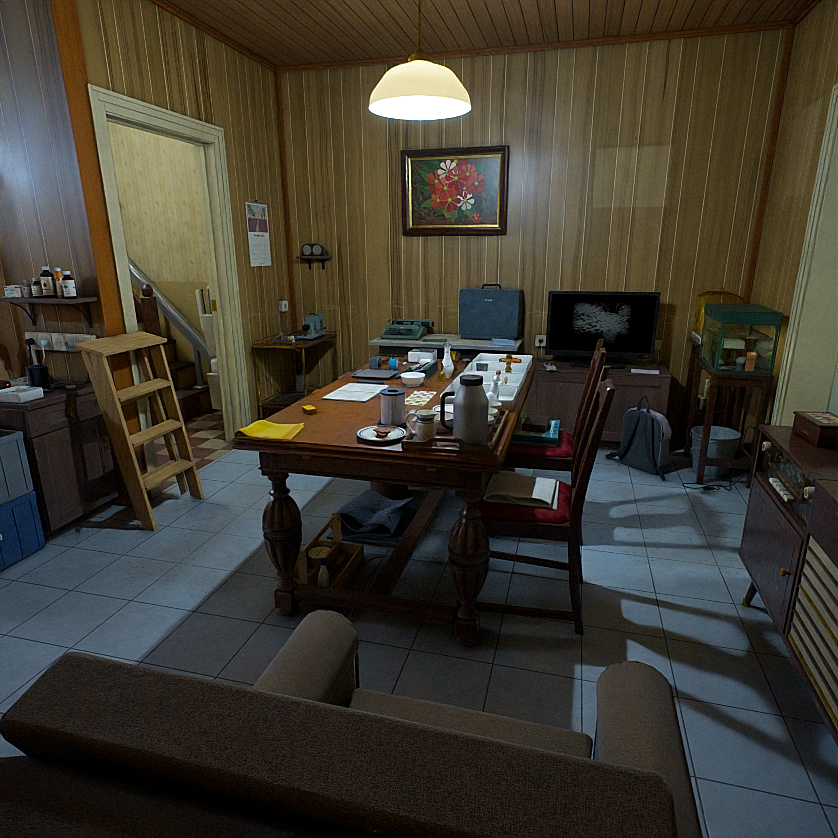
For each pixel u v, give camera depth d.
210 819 0.392
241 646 2.120
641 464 3.750
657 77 3.768
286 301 4.707
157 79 3.202
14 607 2.358
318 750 0.415
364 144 4.357
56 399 2.780
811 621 1.658
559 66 3.891
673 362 4.230
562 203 4.121
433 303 4.563
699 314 3.921
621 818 0.365
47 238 2.905
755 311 3.248
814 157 3.047
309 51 4.001
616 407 4.016
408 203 4.369
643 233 4.043
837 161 2.824
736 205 3.855
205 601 2.390
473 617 2.073
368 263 4.606
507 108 4.041
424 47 3.923
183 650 2.101
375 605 2.164
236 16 3.399
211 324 4.777
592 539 2.885
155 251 5.066
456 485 1.922
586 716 1.803
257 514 3.163
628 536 2.915
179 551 2.782
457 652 2.085
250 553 2.761
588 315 4.074
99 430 3.065
